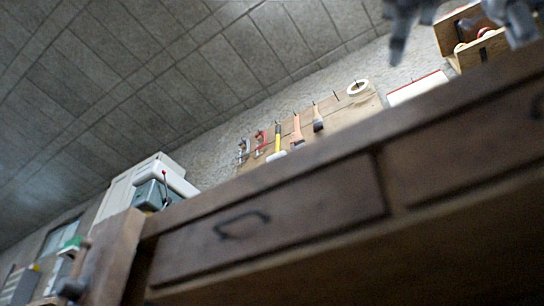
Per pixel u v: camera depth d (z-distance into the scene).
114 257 0.655
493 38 1.095
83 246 0.682
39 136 2.470
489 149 0.394
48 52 1.933
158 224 0.726
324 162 0.541
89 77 2.080
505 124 0.400
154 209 1.432
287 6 1.756
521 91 0.413
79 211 3.049
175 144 2.535
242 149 1.879
